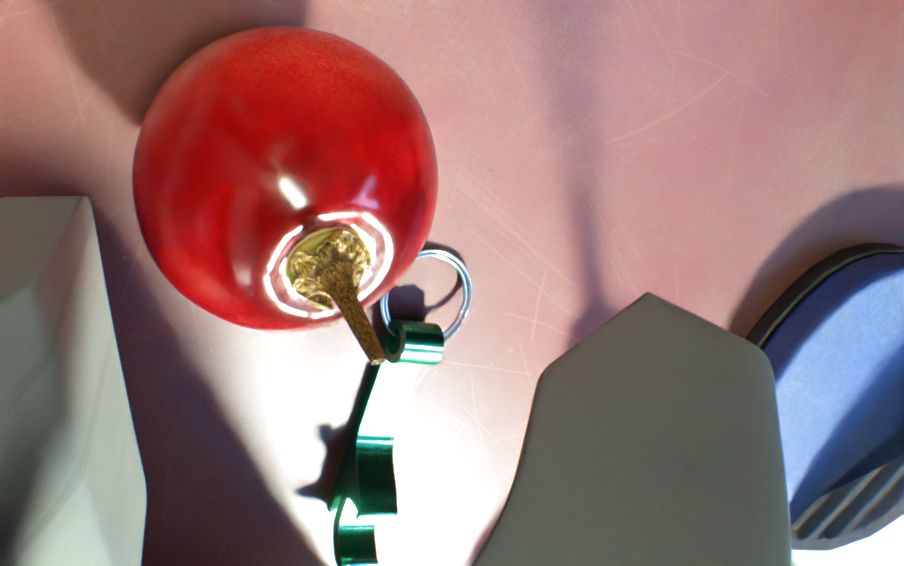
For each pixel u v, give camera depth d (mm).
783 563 82
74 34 187
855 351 307
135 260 213
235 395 239
